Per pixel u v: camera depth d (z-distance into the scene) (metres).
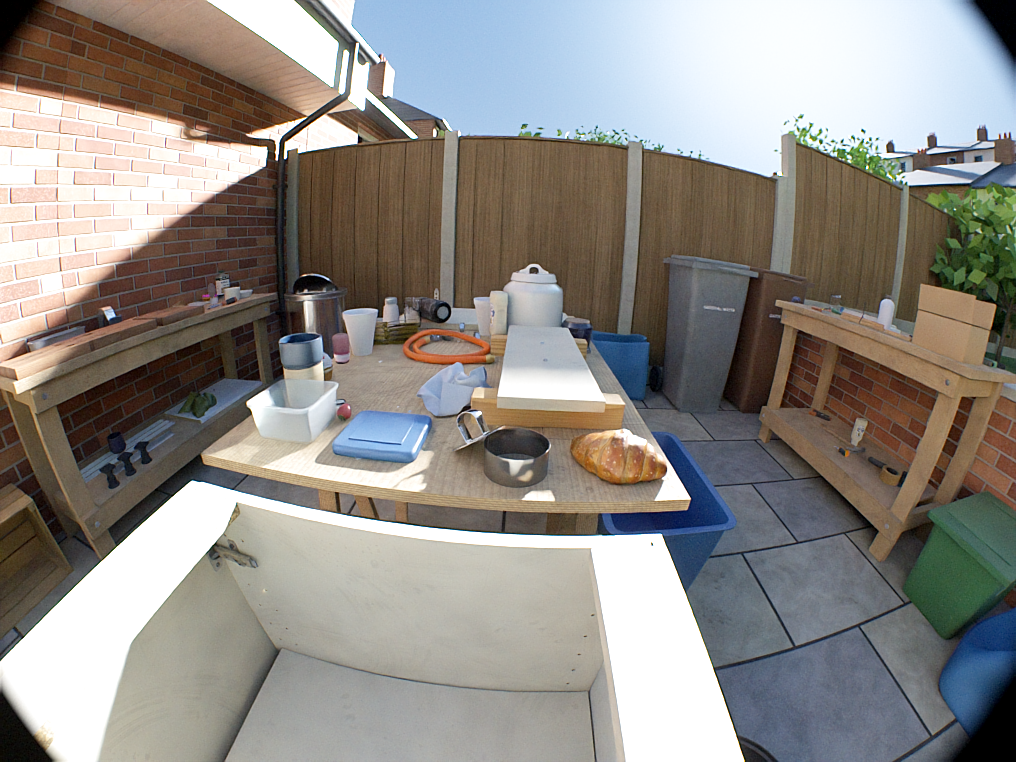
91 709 0.124
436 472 0.464
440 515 1.407
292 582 0.394
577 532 0.720
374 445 0.488
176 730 0.211
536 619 0.384
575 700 0.433
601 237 2.593
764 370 2.255
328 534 0.356
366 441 0.496
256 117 1.920
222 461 0.434
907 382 1.256
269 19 1.166
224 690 0.320
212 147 1.602
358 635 0.422
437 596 0.377
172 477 1.345
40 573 0.569
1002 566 0.377
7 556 0.487
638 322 2.773
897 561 0.883
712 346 2.221
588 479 0.460
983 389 0.684
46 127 0.563
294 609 0.417
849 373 1.736
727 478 1.635
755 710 0.566
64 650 0.113
